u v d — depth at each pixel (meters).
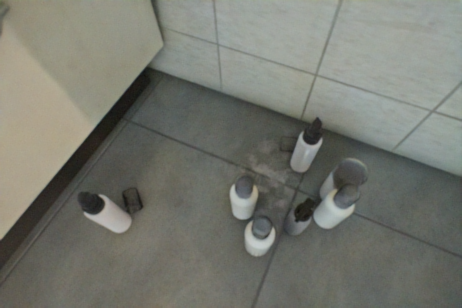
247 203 0.436
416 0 0.333
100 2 0.385
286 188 0.542
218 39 0.524
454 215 0.511
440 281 0.460
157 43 0.537
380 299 0.449
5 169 0.348
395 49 0.394
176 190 0.545
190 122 0.621
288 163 0.568
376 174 0.553
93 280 0.470
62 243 0.500
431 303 0.445
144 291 0.460
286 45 0.468
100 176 0.562
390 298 0.449
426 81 0.413
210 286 0.462
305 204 0.390
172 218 0.518
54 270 0.479
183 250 0.490
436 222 0.506
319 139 0.458
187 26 0.531
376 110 0.501
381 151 0.578
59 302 0.455
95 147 0.585
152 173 0.563
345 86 0.487
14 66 0.313
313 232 0.501
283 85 0.551
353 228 0.503
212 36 0.524
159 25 0.564
